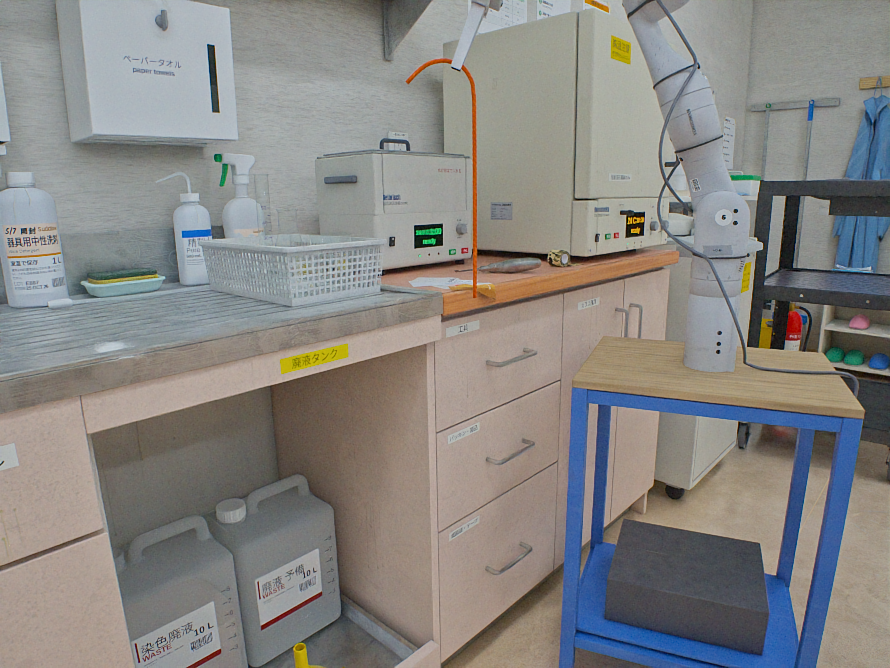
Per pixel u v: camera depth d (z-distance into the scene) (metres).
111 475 1.133
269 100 1.279
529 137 1.393
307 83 1.342
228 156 1.142
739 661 1.068
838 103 3.234
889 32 3.018
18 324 0.789
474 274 0.977
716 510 1.880
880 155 3.065
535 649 1.313
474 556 1.176
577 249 1.359
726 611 1.086
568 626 1.168
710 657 1.081
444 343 1.014
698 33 2.905
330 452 1.244
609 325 1.458
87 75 0.898
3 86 0.838
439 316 0.964
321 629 1.231
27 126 0.958
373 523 1.181
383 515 1.152
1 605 0.554
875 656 1.241
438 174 1.272
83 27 0.882
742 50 3.411
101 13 0.897
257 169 1.284
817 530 1.743
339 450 1.218
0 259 0.943
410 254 1.246
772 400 0.926
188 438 1.242
